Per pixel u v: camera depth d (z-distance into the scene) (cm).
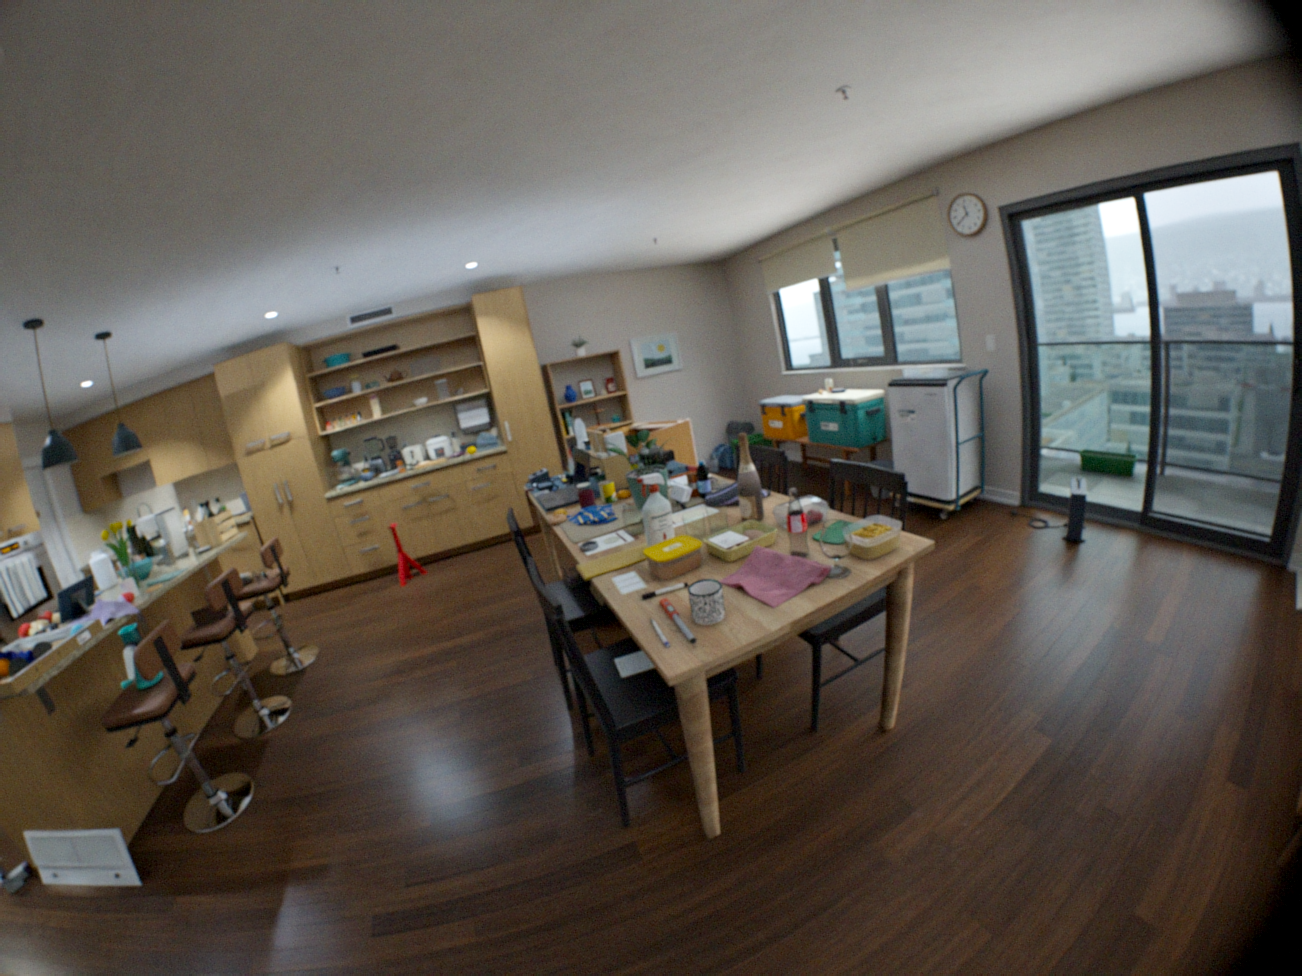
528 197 235.7
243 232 165.0
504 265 367.6
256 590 233.6
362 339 416.3
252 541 353.3
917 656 161.5
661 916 90.4
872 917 73.7
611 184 240.5
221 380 325.8
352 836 125.4
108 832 88.6
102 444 313.2
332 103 108.0
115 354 226.2
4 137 45.0
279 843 119.1
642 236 365.1
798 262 403.1
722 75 139.7
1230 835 35.8
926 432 265.6
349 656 261.2
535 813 133.5
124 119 69.0
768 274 450.5
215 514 261.3
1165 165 105.7
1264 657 65.4
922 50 114.6
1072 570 169.4
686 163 225.0
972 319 255.8
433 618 299.4
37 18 27.7
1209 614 97.9
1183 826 47.6
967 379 251.6
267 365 338.4
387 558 396.4
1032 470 245.0
